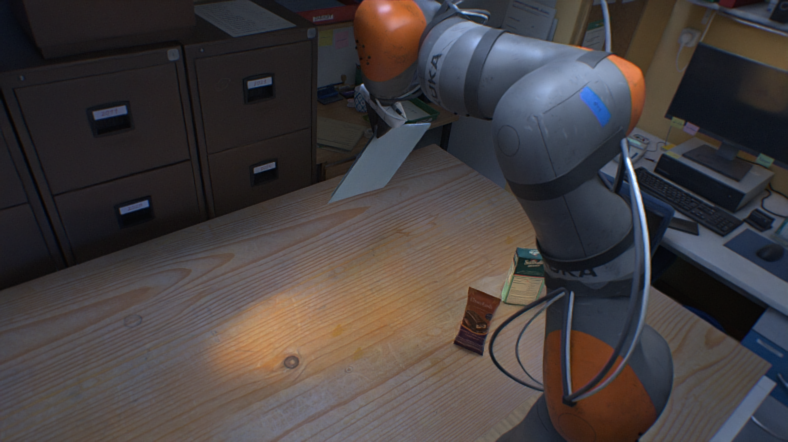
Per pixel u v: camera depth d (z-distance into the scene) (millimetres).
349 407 1158
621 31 2092
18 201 1335
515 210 1807
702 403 1251
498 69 734
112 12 1272
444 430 1135
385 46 880
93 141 1371
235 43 1468
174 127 1490
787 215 2062
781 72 1879
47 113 1268
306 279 1455
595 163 634
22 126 1249
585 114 610
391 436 1113
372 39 883
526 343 1347
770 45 2054
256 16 1614
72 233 1466
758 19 1834
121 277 1398
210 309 1340
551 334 759
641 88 655
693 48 2273
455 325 1373
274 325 1318
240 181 1736
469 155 2527
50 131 1294
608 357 705
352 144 2127
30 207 1360
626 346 706
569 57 662
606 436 722
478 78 734
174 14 1365
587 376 716
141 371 1181
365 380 1216
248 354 1243
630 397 713
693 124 2165
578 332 722
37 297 1320
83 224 1472
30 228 1388
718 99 2063
